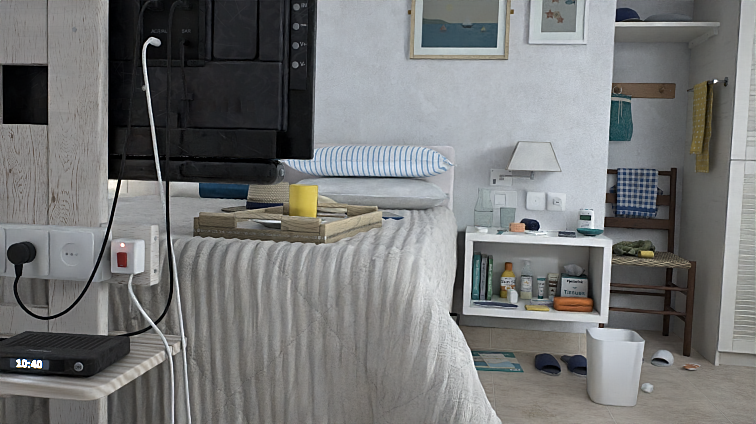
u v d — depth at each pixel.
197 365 1.288
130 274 1.137
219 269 1.272
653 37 3.317
